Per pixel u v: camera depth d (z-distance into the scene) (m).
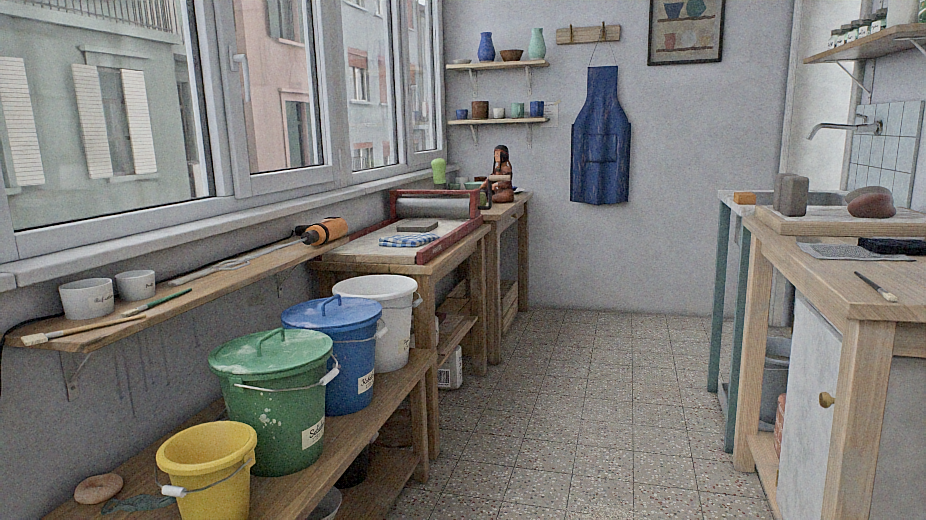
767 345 2.368
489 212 2.819
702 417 2.369
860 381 1.023
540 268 3.803
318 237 1.768
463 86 3.680
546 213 3.714
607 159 3.499
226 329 1.661
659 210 3.528
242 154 1.756
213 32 1.648
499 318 2.920
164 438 1.417
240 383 1.155
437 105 3.584
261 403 1.185
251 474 1.256
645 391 2.611
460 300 3.292
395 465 1.908
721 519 1.760
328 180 2.266
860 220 1.522
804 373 1.399
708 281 3.541
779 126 3.261
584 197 3.591
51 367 1.155
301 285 2.040
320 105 2.250
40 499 1.142
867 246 1.337
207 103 1.669
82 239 1.273
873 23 1.771
